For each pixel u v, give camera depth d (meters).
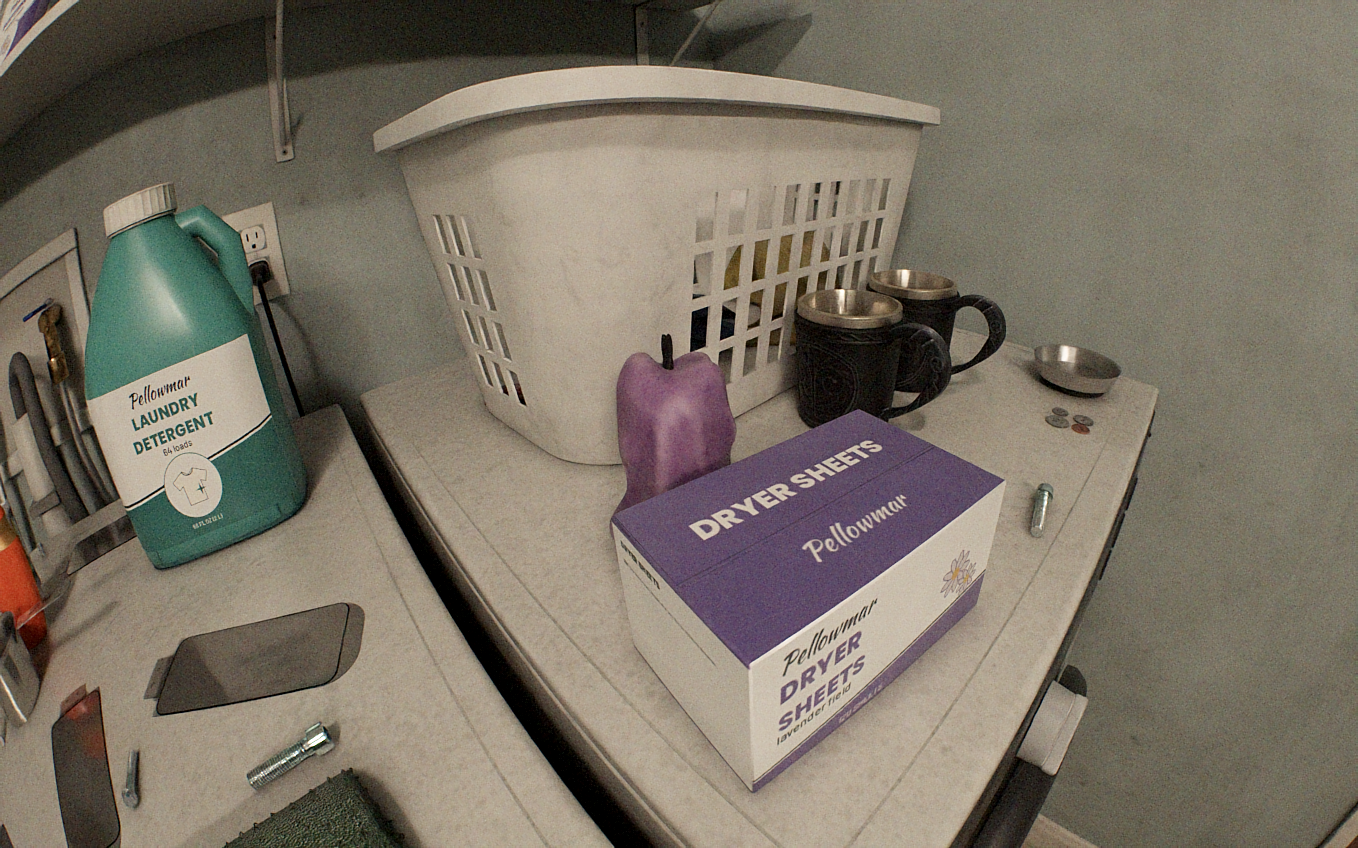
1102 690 0.797
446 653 0.277
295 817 0.159
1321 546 0.497
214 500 0.323
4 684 0.110
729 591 0.210
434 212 0.410
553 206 0.321
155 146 0.384
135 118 0.347
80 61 0.207
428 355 0.751
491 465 0.453
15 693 0.123
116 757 0.164
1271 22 0.368
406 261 0.686
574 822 0.202
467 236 0.386
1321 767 0.516
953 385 0.582
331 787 0.181
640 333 0.389
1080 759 0.861
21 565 0.182
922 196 0.775
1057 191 0.635
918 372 0.552
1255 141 0.440
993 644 0.281
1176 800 0.728
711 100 0.323
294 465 0.386
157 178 0.400
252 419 0.336
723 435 0.328
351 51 0.533
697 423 0.305
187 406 0.293
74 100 0.254
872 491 0.266
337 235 0.604
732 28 0.896
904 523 0.244
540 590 0.324
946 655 0.277
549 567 0.343
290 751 0.199
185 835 0.149
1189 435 0.605
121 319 0.244
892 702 0.254
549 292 0.358
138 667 0.224
